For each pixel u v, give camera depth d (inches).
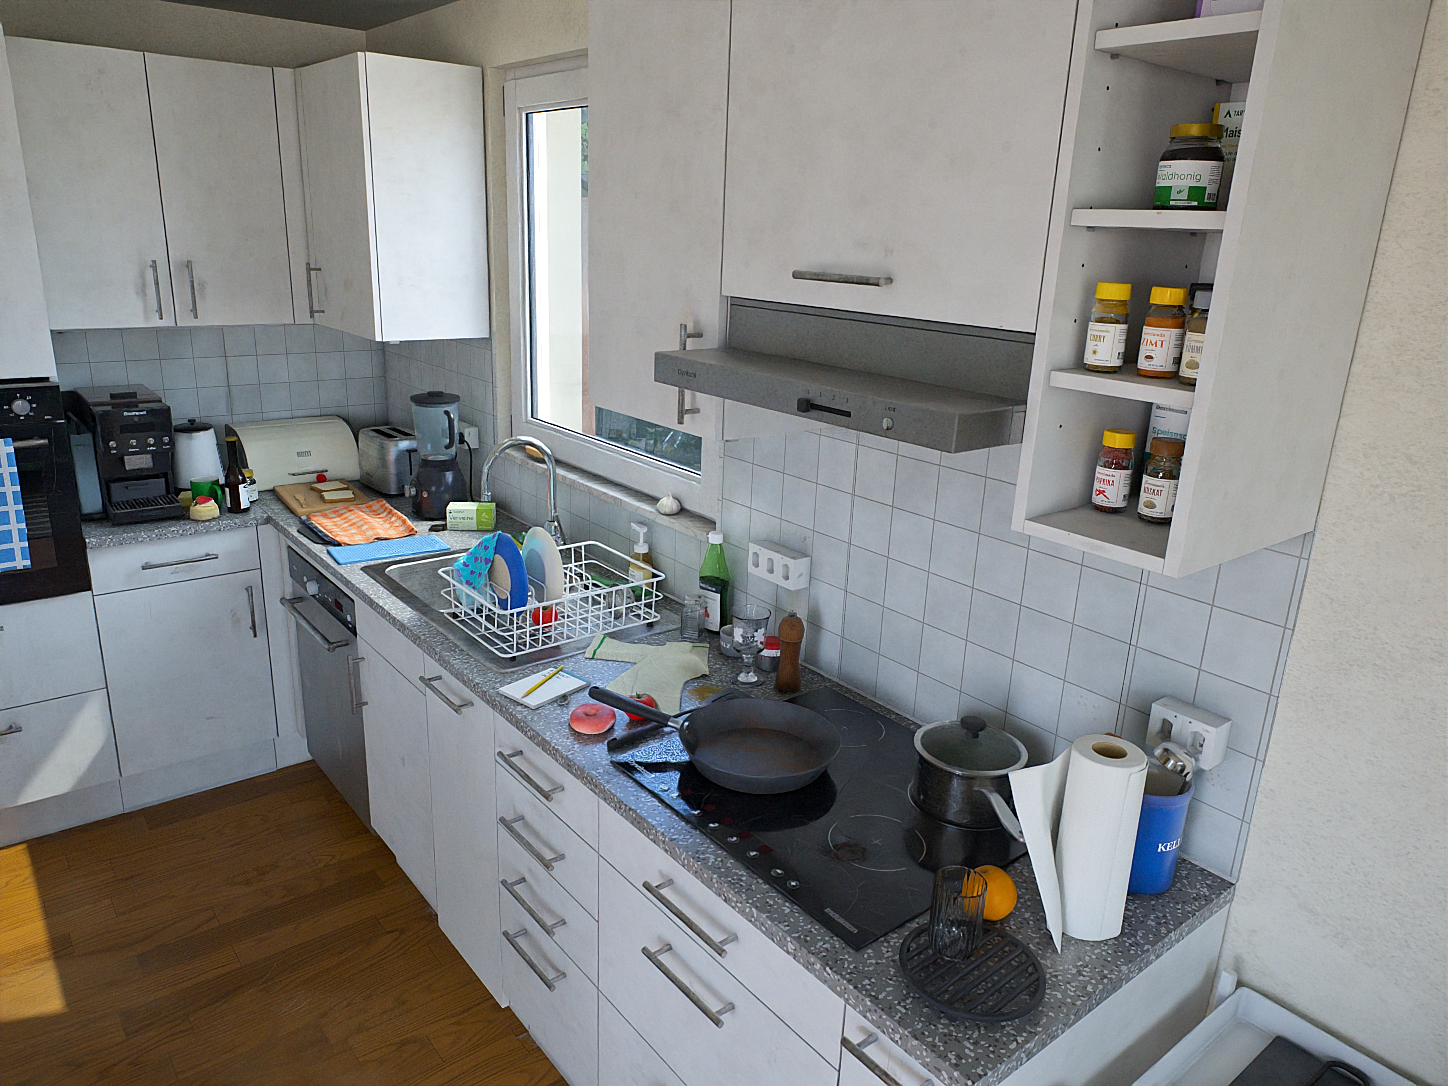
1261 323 42.36
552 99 104.55
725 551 91.25
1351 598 51.35
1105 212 43.98
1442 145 45.44
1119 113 45.60
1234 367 41.85
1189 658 58.31
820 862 58.22
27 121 105.24
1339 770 53.12
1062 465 50.07
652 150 67.71
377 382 149.16
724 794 64.78
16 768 111.88
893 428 48.09
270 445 131.70
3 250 99.52
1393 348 48.17
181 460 125.00
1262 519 47.53
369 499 125.92
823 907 54.36
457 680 85.51
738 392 56.67
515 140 111.76
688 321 67.57
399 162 109.15
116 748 118.61
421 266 113.52
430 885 99.37
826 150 55.50
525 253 115.01
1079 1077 51.05
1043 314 46.61
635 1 66.62
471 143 113.50
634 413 74.38
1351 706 52.16
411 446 129.27
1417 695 49.70
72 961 98.45
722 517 90.81
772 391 54.42
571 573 103.31
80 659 113.10
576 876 73.55
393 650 97.01
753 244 61.34
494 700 77.19
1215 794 58.37
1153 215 42.35
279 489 128.78
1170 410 52.47
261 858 115.16
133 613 115.31
